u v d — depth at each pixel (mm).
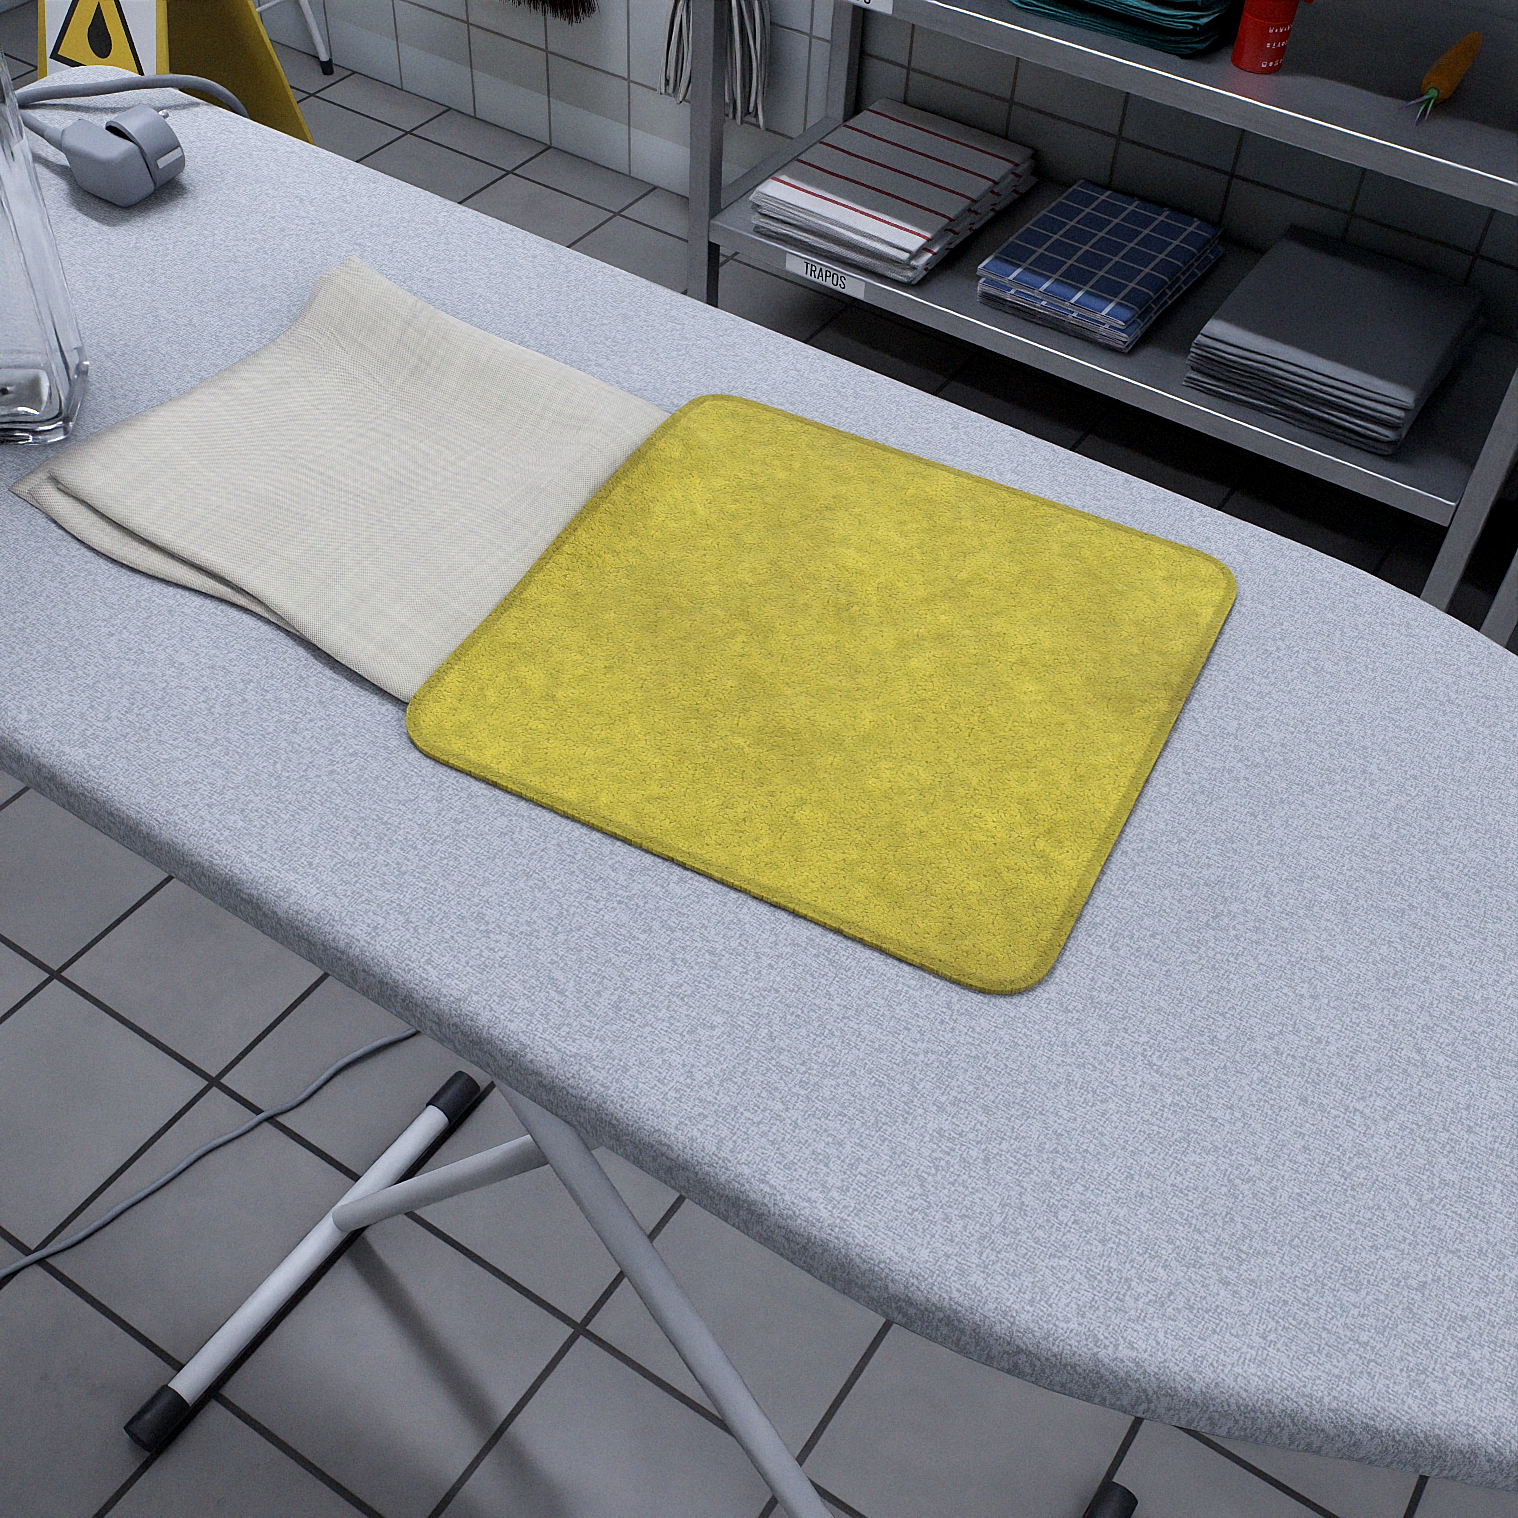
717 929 562
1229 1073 533
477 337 756
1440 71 1676
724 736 618
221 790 594
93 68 947
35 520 687
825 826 591
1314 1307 481
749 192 2194
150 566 667
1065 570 688
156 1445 1301
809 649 651
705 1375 1005
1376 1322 479
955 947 558
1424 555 2105
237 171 878
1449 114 1677
